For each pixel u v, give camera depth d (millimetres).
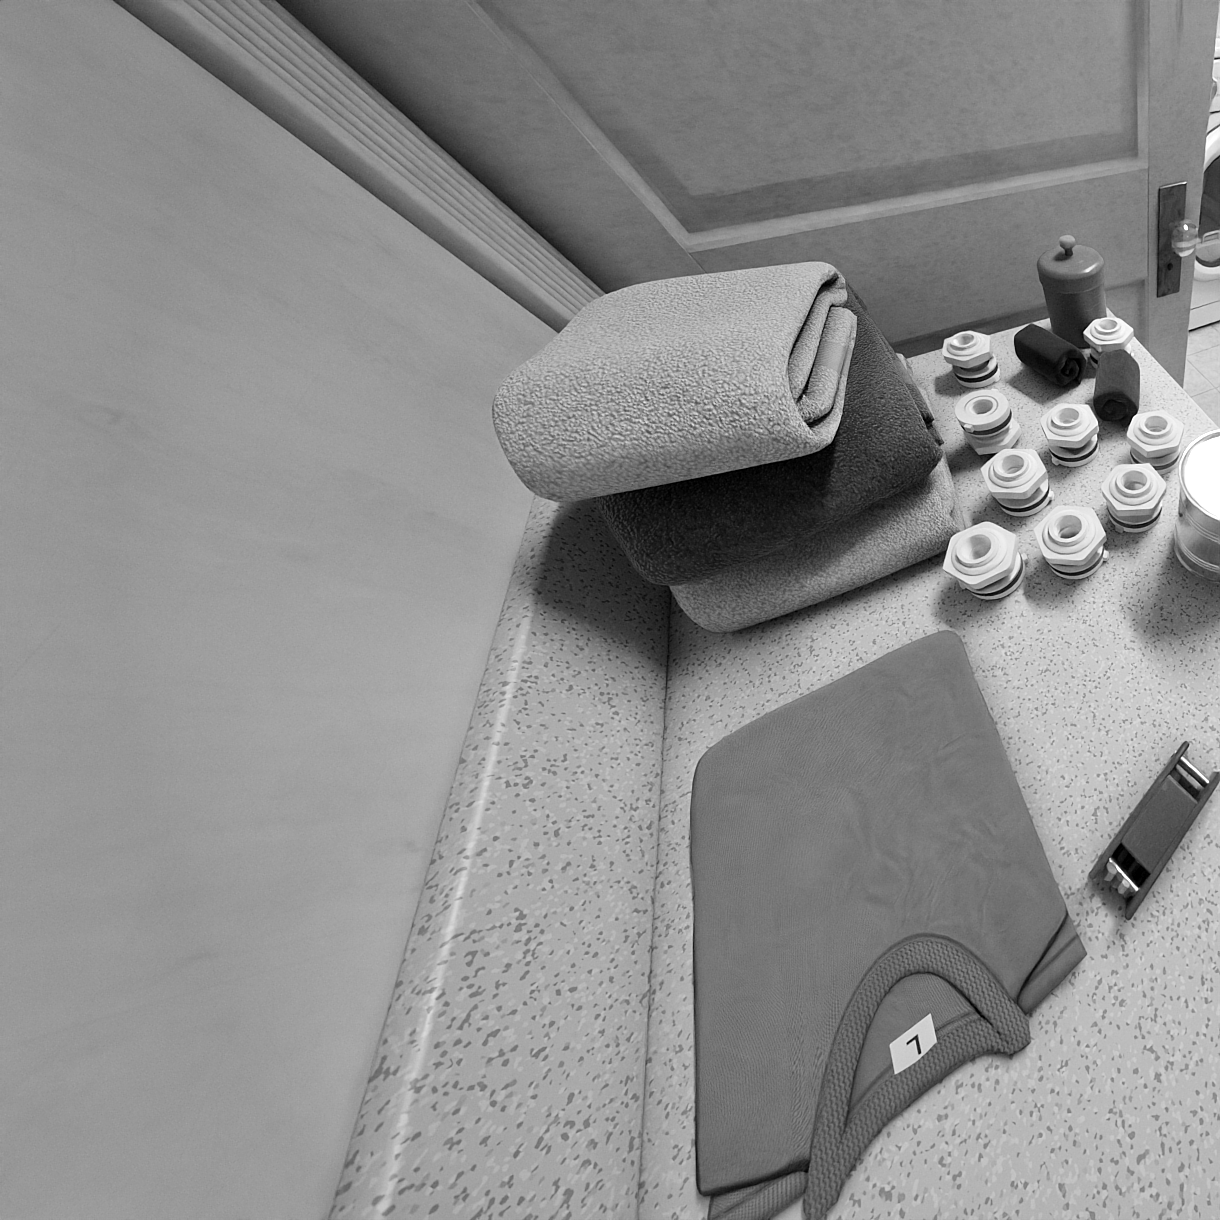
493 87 353
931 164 522
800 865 259
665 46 378
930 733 297
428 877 193
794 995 229
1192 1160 207
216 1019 143
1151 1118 214
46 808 135
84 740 144
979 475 445
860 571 347
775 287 290
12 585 145
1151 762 301
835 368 293
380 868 185
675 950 246
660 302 279
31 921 127
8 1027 119
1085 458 447
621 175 417
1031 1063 223
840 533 340
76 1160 120
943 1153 207
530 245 396
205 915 149
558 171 398
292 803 173
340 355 250
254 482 201
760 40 398
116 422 176
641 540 270
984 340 501
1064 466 453
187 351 200
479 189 373
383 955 177
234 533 190
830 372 288
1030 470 388
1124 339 509
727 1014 223
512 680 242
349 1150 152
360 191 300
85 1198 119
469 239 342
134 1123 127
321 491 219
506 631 256
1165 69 557
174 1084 134
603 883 238
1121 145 605
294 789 175
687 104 406
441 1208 155
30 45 198
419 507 252
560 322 399
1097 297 522
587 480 231
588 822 244
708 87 404
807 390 274
